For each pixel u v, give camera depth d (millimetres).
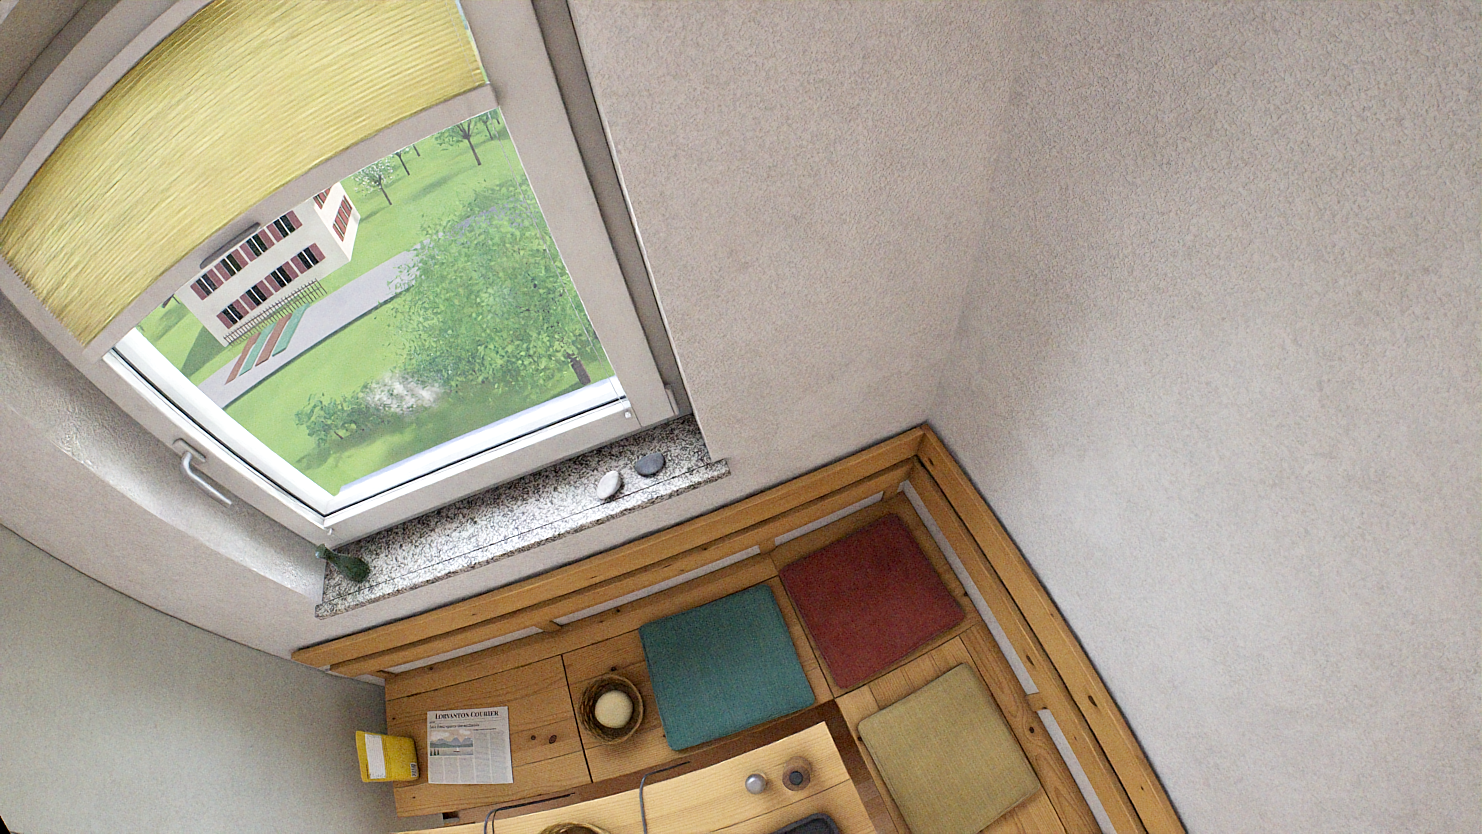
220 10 199
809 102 460
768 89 435
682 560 1131
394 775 892
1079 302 566
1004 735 930
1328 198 208
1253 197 281
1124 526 595
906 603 1194
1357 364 223
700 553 1138
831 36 407
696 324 646
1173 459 480
